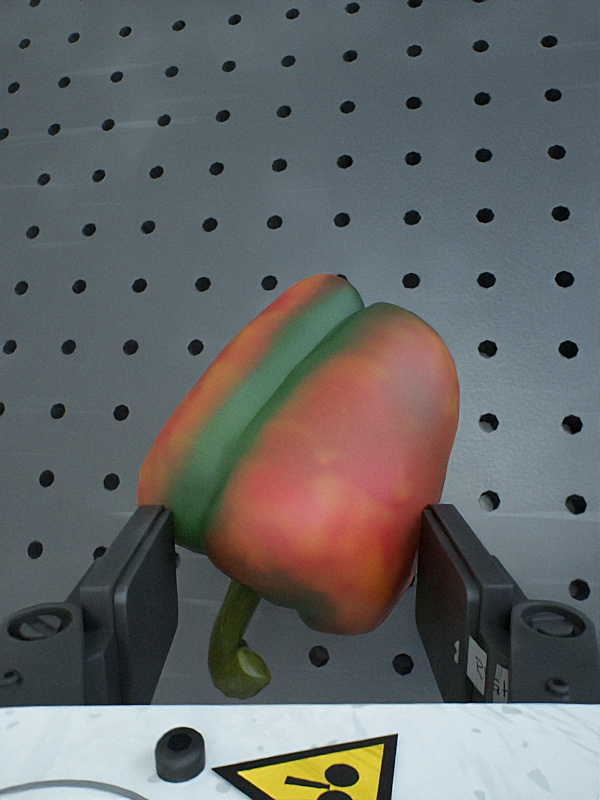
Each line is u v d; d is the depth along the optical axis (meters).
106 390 0.210
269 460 0.119
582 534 0.172
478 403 0.187
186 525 0.130
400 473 0.121
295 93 0.229
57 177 0.239
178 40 0.247
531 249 0.196
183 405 0.140
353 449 0.118
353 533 0.114
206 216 0.222
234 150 0.227
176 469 0.130
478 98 0.218
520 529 0.175
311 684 0.174
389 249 0.205
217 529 0.119
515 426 0.183
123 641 0.095
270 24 0.240
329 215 0.213
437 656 0.114
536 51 0.215
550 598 0.169
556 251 0.195
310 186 0.217
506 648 0.088
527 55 0.216
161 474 0.133
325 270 0.207
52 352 0.218
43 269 0.228
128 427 0.205
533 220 0.199
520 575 0.172
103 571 0.097
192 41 0.245
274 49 0.236
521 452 0.180
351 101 0.224
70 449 0.207
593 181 0.199
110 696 0.091
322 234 0.211
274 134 0.226
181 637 0.184
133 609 0.098
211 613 0.184
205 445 0.129
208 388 0.135
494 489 0.179
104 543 0.196
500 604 0.093
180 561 0.202
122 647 0.095
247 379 0.133
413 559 0.131
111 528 0.197
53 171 0.240
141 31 0.252
